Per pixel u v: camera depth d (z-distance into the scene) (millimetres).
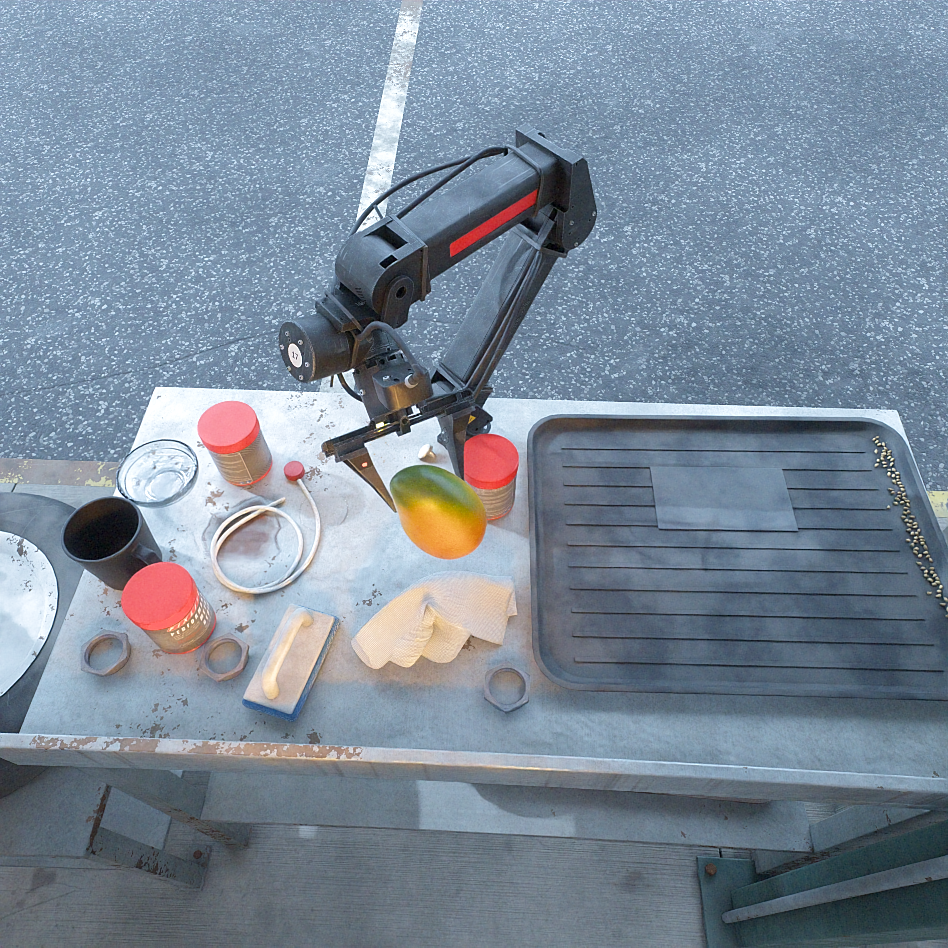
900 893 846
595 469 1010
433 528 726
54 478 1976
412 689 844
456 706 833
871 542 943
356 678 852
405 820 1212
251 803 1229
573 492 989
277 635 857
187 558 942
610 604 896
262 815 1219
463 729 818
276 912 1410
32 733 821
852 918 952
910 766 796
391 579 923
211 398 1093
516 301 836
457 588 848
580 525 959
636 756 801
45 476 1980
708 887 1418
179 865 1331
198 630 850
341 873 1445
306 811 1221
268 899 1422
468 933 1388
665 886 1430
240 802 1230
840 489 989
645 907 1411
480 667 858
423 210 724
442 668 858
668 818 1212
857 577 915
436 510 709
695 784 754
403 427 754
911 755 802
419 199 745
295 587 917
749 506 972
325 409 1079
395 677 852
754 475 1000
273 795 1236
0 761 971
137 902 1423
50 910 1418
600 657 857
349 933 1390
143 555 853
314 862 1456
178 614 799
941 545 921
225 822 1340
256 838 1481
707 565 924
